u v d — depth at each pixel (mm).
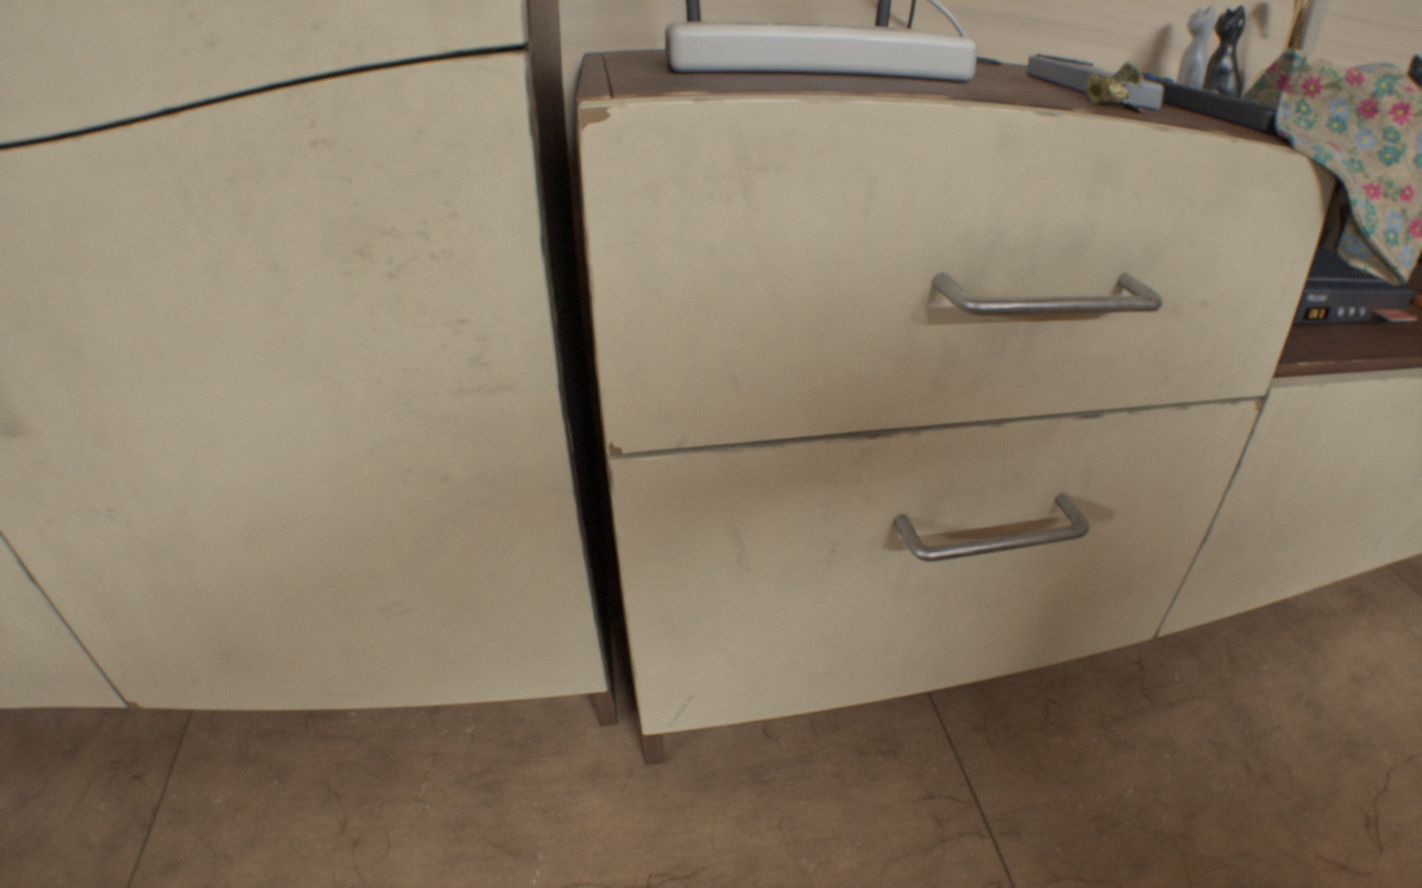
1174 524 544
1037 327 411
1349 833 507
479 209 368
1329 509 594
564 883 533
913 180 349
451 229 371
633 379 387
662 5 653
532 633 554
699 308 371
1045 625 585
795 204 347
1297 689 657
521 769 626
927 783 614
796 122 323
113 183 308
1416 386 519
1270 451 520
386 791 593
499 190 364
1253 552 599
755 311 377
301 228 352
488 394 432
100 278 334
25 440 377
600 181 325
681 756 644
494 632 547
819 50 407
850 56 411
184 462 415
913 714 680
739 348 388
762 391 405
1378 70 410
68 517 417
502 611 535
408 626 530
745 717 580
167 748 593
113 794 538
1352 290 553
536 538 501
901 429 443
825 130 328
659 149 321
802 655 544
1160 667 708
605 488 969
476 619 536
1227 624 751
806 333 389
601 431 927
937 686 605
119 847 495
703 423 411
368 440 434
